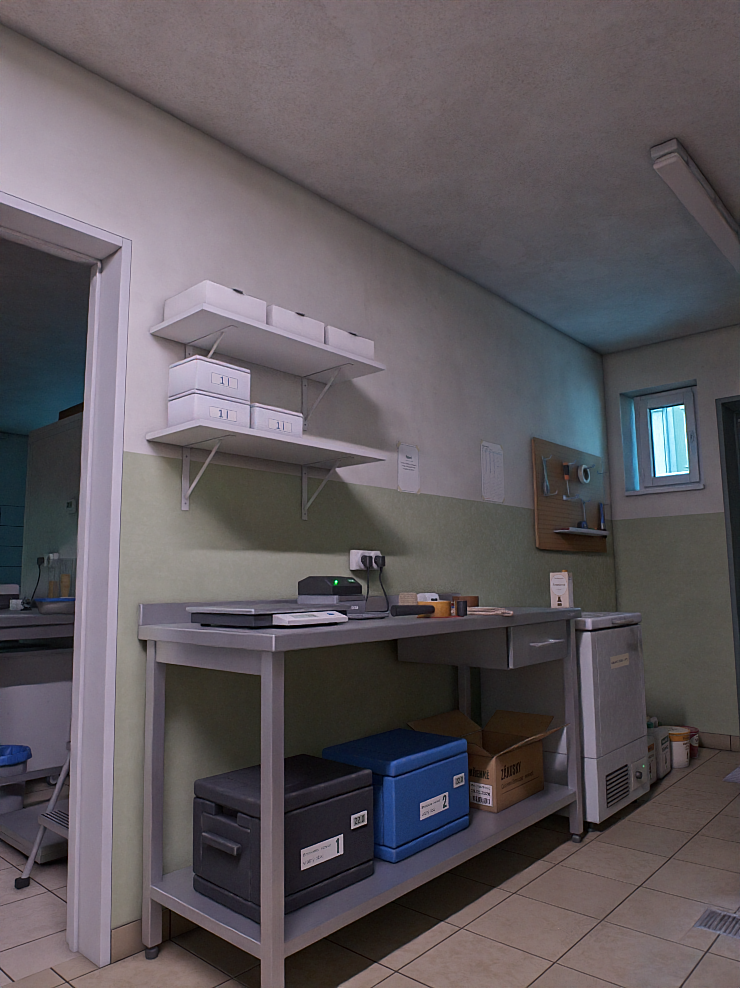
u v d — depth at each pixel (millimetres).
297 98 2160
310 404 2578
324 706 2482
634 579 4440
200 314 1948
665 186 2669
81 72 1996
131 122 2110
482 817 2366
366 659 2670
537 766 2644
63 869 2422
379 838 2013
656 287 3614
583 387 4434
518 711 2970
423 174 2585
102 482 1993
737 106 2200
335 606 1940
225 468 2257
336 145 2403
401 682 2812
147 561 2014
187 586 2107
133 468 2009
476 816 2377
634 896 2165
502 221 2935
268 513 2375
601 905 2111
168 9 1800
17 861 2488
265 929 1527
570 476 4113
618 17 1843
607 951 1841
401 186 2664
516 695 2984
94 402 2073
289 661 2380
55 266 3282
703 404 4250
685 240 3104
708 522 4169
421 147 2420
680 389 4513
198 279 2248
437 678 2993
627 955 1817
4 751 3148
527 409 3838
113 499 1954
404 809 2024
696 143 2397
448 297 3350
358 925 2017
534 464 3813
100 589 1945
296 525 2466
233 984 1713
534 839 2678
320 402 2618
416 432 3051
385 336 2953
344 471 2681
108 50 1938
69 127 1953
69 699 3504
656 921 1998
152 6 1789
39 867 2436
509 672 3017
